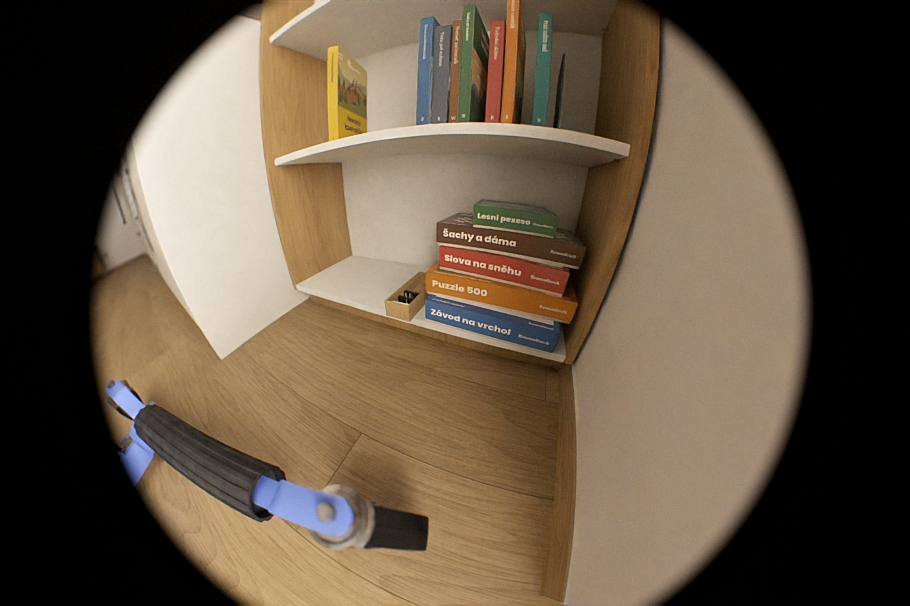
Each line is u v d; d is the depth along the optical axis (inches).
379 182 24.13
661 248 6.92
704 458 2.84
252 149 14.00
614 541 4.24
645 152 7.21
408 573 6.39
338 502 5.32
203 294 13.61
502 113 9.87
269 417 12.57
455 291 16.92
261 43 8.13
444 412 14.92
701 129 3.65
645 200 8.28
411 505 9.47
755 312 2.45
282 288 22.76
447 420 14.38
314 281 23.99
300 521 4.48
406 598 5.31
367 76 16.96
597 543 4.92
